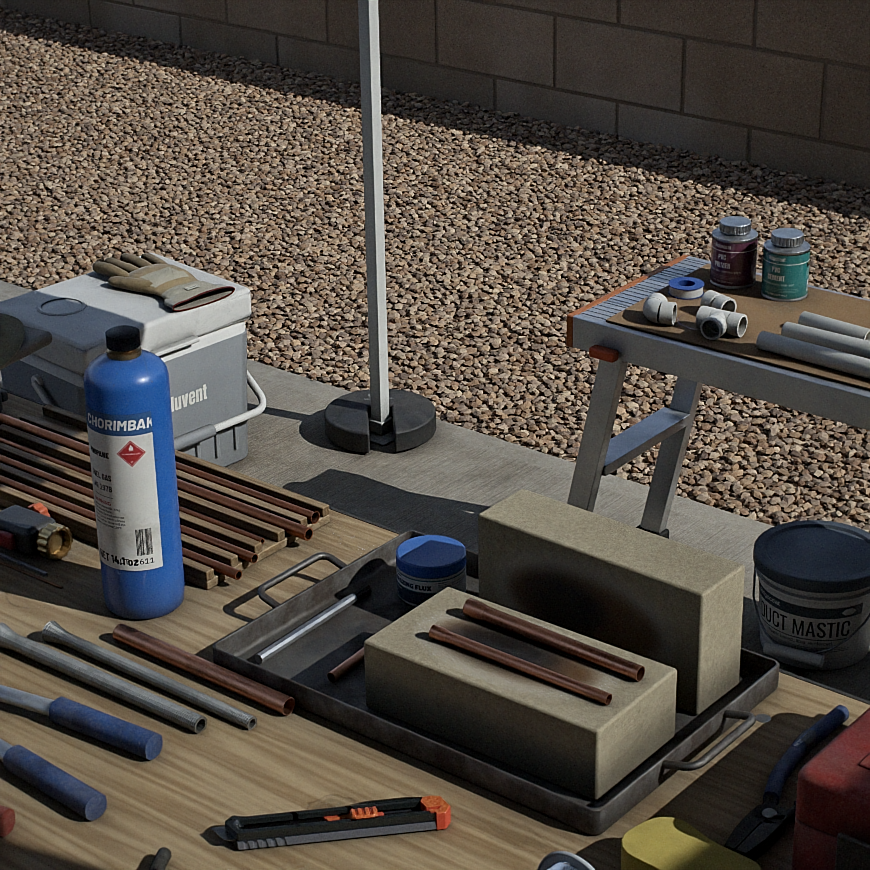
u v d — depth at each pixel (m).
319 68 6.284
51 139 5.723
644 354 3.094
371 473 3.848
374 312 3.890
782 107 5.337
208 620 1.898
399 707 1.730
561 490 3.773
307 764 1.689
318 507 2.055
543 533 1.785
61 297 3.744
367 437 3.898
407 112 5.902
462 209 5.169
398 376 4.246
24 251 4.930
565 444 3.943
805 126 5.314
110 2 6.760
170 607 1.904
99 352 3.573
